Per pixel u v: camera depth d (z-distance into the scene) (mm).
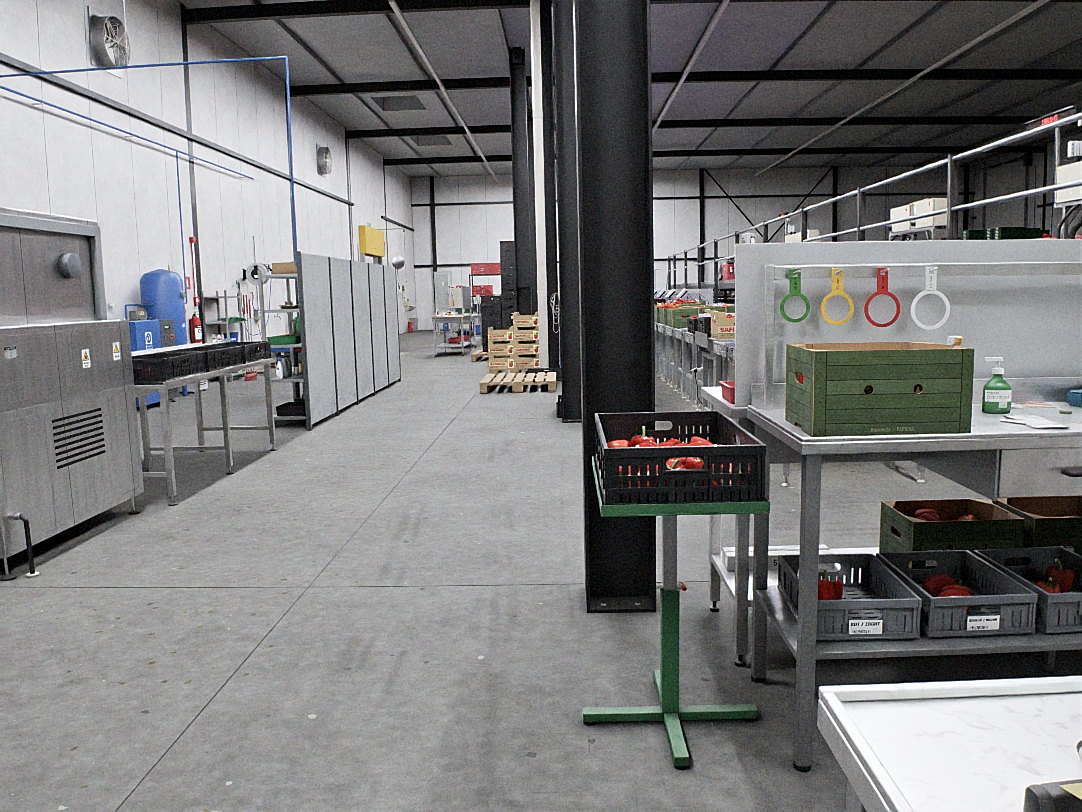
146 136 11292
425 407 9516
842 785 2055
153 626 3200
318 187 19562
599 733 2354
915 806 574
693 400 8985
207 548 4228
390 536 4386
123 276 10664
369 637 3072
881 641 2175
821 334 2572
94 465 4471
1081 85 18518
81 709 2528
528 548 4123
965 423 2009
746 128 23621
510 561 3927
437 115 21016
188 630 3158
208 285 13319
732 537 4211
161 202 11732
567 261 8046
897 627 2171
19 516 3770
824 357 2009
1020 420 2186
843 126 23154
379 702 2567
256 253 15481
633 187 3171
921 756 637
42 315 4258
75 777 2150
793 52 15979
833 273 2450
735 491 2018
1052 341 2557
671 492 2019
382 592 3547
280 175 16738
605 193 3177
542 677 2717
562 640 3009
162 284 10749
